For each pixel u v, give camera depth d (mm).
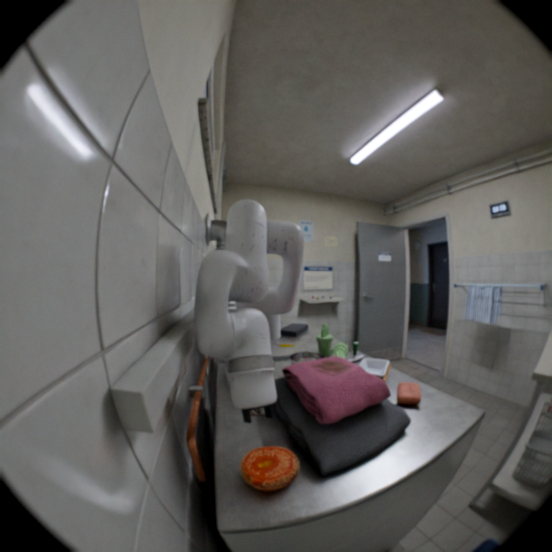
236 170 2236
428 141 1389
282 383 451
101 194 115
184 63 219
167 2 66
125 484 78
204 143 598
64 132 55
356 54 698
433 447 233
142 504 83
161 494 125
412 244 5023
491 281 1500
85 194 95
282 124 1446
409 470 200
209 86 721
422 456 222
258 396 277
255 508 165
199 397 372
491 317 1260
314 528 149
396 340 2804
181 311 421
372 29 492
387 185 2497
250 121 1392
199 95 400
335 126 1439
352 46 644
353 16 435
